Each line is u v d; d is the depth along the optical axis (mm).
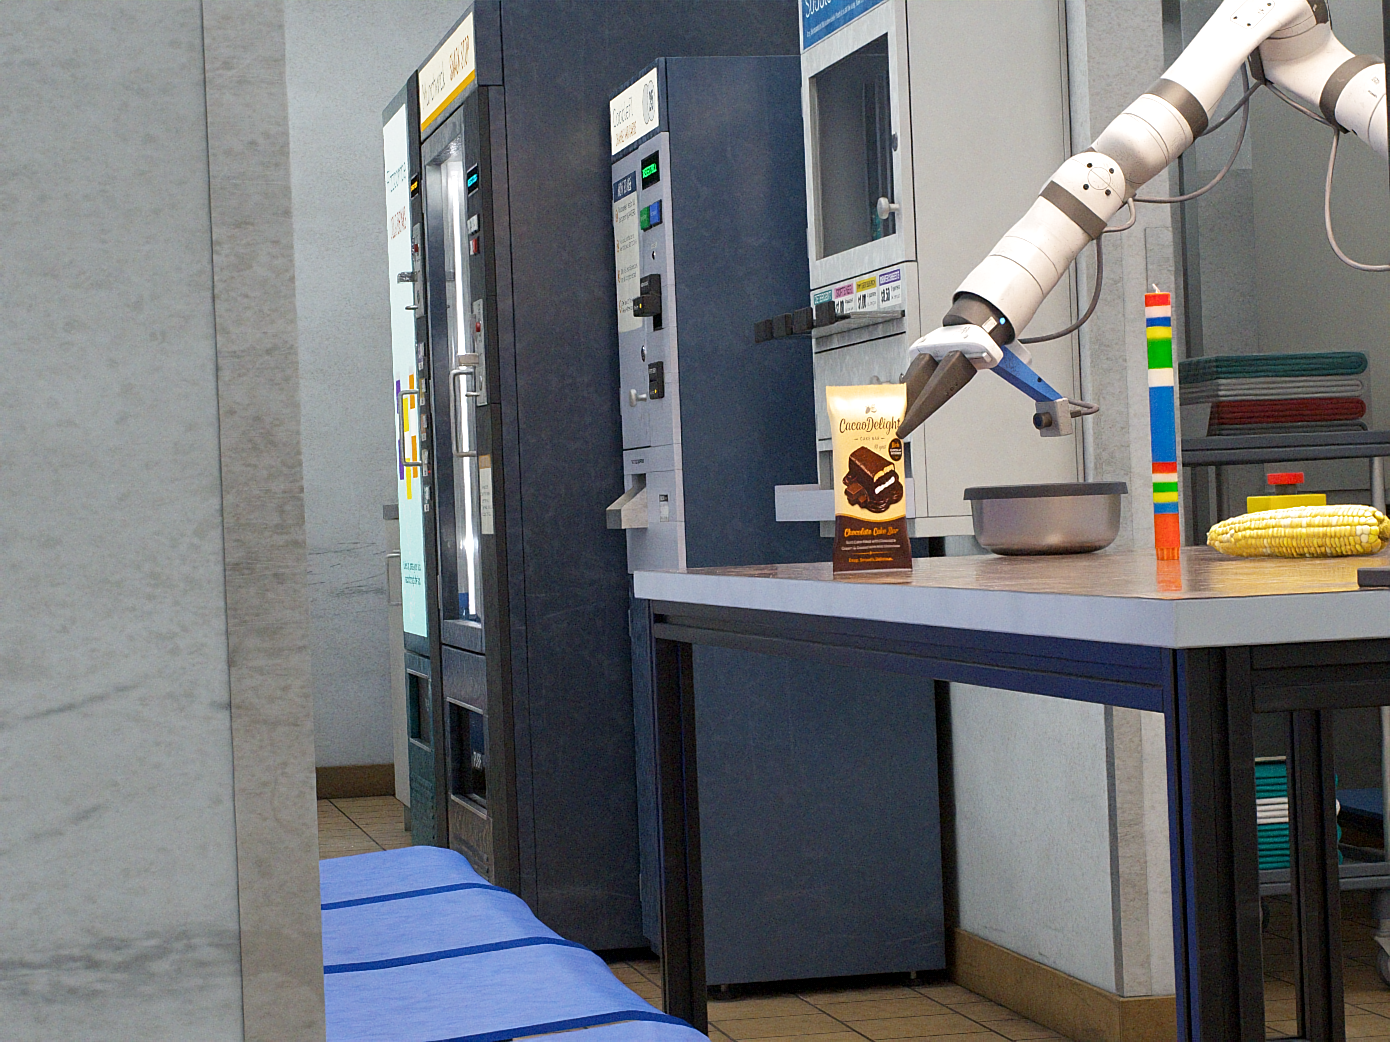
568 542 6265
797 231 5792
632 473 6148
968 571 2988
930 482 5008
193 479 1723
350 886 3891
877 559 3160
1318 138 6411
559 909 6258
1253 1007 2045
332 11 10340
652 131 5821
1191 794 2038
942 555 5865
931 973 6002
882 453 3151
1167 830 4984
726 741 5761
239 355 1726
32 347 1707
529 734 6248
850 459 3149
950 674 2533
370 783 10338
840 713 5801
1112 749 4975
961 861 5824
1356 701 2061
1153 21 4988
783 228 5787
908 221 5006
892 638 2690
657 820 3670
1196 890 2038
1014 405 5035
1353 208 6238
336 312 10337
